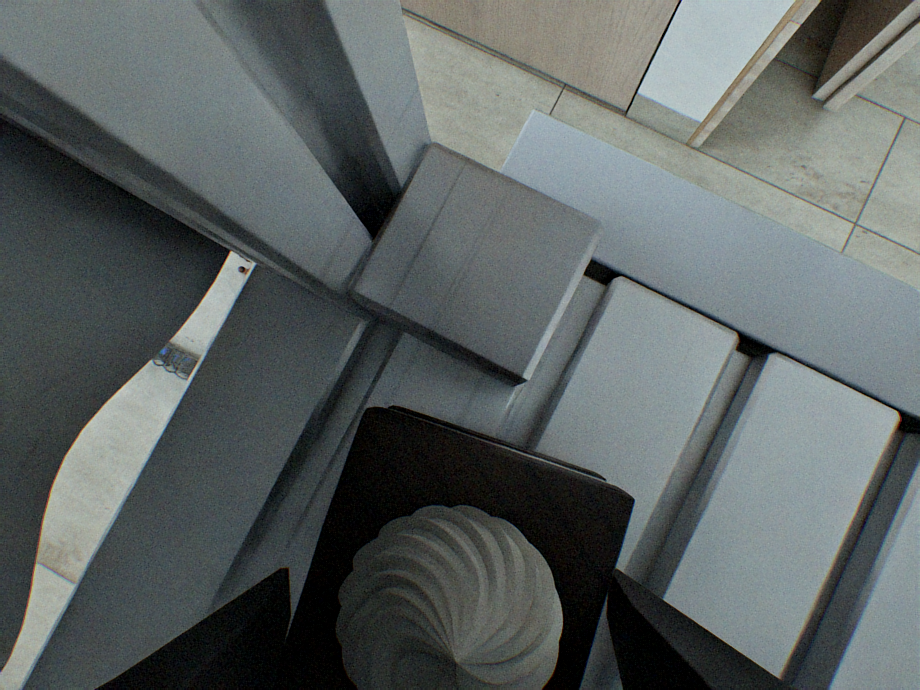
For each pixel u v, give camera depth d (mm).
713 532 148
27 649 911
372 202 141
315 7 66
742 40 689
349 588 100
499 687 89
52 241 104
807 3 601
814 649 152
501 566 93
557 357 166
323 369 156
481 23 912
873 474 148
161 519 154
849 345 154
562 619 98
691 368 152
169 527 154
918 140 934
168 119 52
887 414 149
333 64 77
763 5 630
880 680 143
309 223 90
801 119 945
